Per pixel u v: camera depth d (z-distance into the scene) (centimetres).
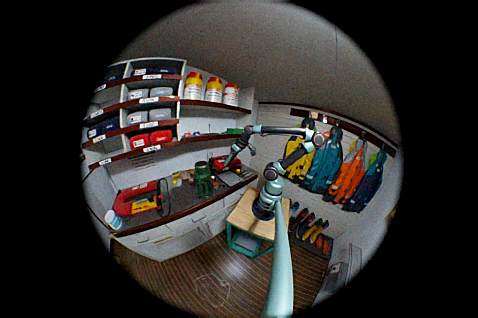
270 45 22.3
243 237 78.4
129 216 20.1
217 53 33.5
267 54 30.6
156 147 39.2
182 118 65.5
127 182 36.7
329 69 18.8
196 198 57.3
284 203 57.2
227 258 64.9
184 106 51.9
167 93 32.7
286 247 7.6
